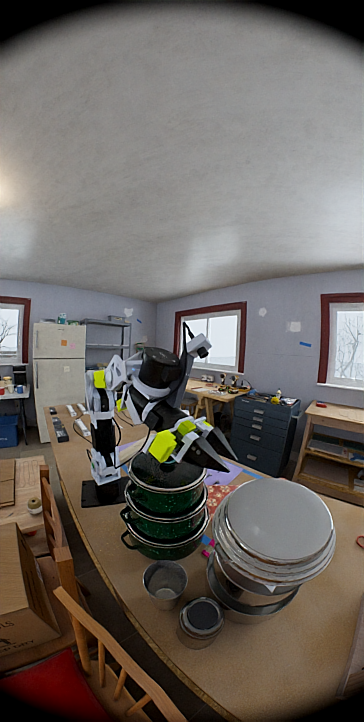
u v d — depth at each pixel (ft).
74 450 2.445
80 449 2.504
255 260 5.914
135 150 1.957
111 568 0.866
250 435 5.722
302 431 6.529
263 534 0.552
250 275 7.301
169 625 0.507
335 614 0.376
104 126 1.405
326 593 0.542
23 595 0.579
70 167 2.076
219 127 1.497
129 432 3.330
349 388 5.100
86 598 1.664
